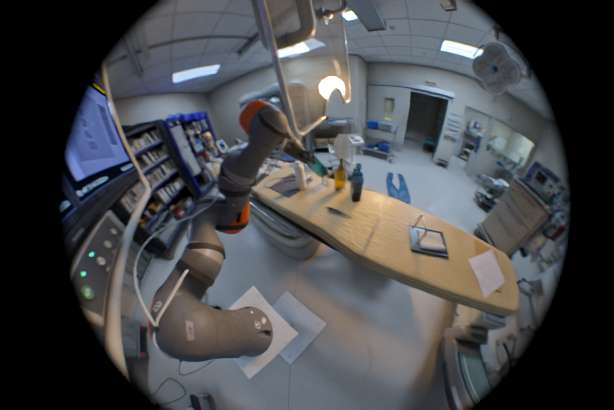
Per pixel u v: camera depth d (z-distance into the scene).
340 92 0.424
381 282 1.076
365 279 1.131
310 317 0.902
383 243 0.525
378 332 0.727
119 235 0.088
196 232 0.297
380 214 0.654
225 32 0.637
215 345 0.133
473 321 0.281
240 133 4.003
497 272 0.219
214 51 0.960
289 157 2.606
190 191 2.182
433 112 3.740
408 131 5.152
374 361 0.537
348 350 0.654
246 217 0.468
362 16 0.520
